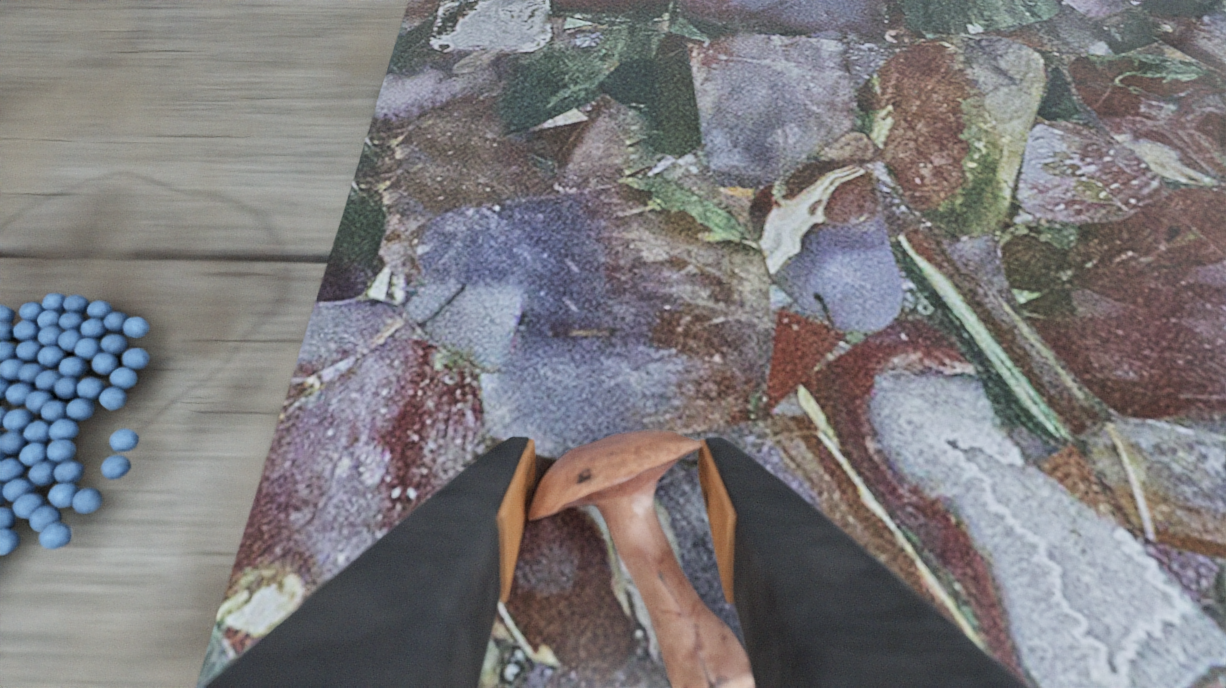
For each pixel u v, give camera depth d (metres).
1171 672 0.136
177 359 0.179
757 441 0.163
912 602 0.083
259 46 0.249
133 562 0.152
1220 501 0.154
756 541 0.100
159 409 0.172
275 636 0.076
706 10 0.255
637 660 0.138
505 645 0.140
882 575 0.089
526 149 0.217
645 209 0.203
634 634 0.141
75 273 0.195
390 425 0.167
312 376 0.174
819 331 0.179
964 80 0.232
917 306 0.183
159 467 0.163
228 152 0.220
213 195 0.210
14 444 0.158
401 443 0.164
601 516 0.154
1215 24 0.246
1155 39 0.242
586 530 0.152
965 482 0.157
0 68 0.244
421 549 0.096
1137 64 0.235
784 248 0.194
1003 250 0.193
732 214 0.201
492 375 0.174
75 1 0.265
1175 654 0.138
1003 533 0.151
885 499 0.155
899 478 0.158
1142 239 0.194
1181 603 0.143
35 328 0.176
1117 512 0.153
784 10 0.254
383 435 0.165
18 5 0.264
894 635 0.076
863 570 0.090
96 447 0.166
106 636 0.144
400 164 0.214
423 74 0.237
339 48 0.248
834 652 0.073
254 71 0.241
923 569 0.147
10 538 0.147
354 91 0.235
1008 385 0.170
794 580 0.088
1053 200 0.203
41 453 0.157
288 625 0.078
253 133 0.225
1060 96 0.227
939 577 0.146
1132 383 0.170
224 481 0.161
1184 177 0.207
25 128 0.227
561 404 0.169
